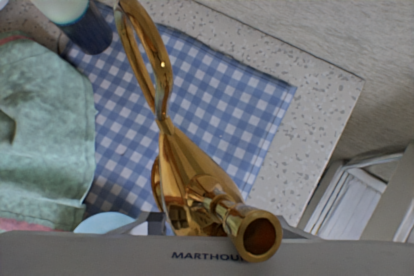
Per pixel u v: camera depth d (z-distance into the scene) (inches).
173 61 14.94
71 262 3.61
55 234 4.37
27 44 14.37
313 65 14.31
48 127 13.22
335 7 10.95
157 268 3.55
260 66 14.53
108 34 14.91
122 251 3.93
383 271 3.59
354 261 3.77
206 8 15.54
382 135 18.32
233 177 13.37
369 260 3.81
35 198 13.73
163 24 15.54
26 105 13.06
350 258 3.84
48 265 3.53
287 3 12.20
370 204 27.53
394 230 13.35
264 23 14.39
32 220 13.50
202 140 13.86
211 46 15.01
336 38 12.52
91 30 13.53
